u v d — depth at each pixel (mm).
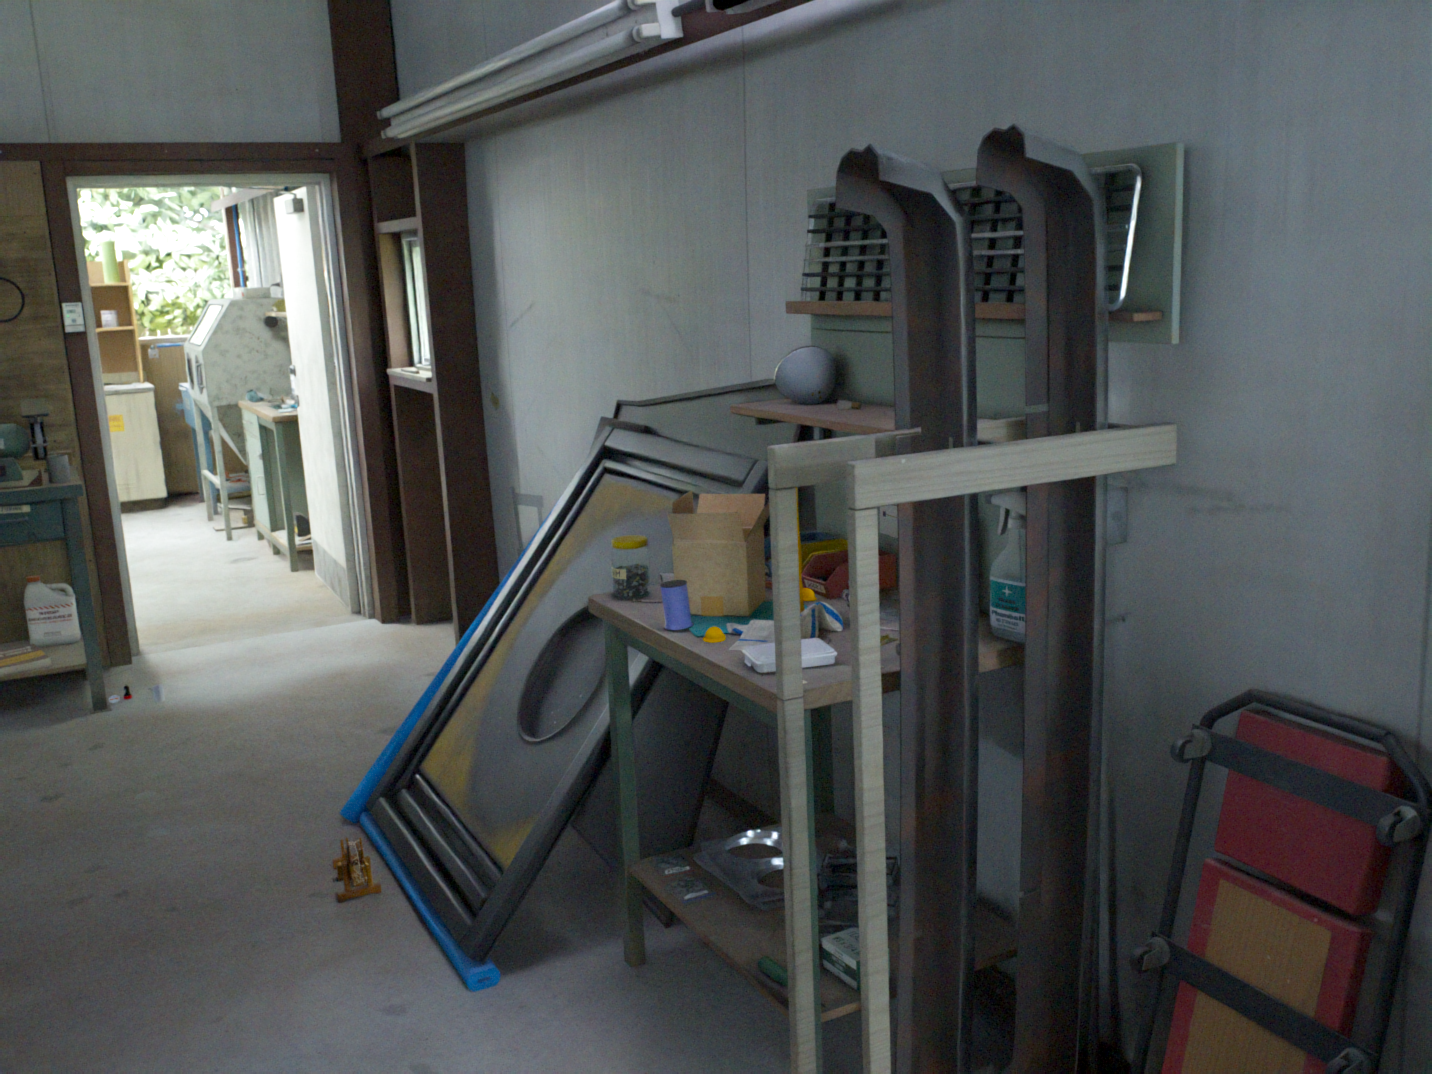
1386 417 1948
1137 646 2452
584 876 3683
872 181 2110
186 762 4697
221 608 6868
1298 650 2138
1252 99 2083
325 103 6131
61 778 4598
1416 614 1947
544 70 3712
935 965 2428
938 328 2192
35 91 5598
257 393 8332
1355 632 2041
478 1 5074
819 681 2357
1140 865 2533
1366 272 1947
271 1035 2986
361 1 6021
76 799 4404
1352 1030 2153
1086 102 2394
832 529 3231
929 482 2036
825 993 2566
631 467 3921
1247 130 2098
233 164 5799
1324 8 1957
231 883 3743
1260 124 2076
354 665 5763
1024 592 2513
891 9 2871
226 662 5897
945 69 2734
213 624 6557
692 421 3864
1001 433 2382
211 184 5929
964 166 2713
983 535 2720
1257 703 2169
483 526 5775
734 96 3499
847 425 2697
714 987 3098
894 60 2881
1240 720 2185
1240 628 2234
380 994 3134
